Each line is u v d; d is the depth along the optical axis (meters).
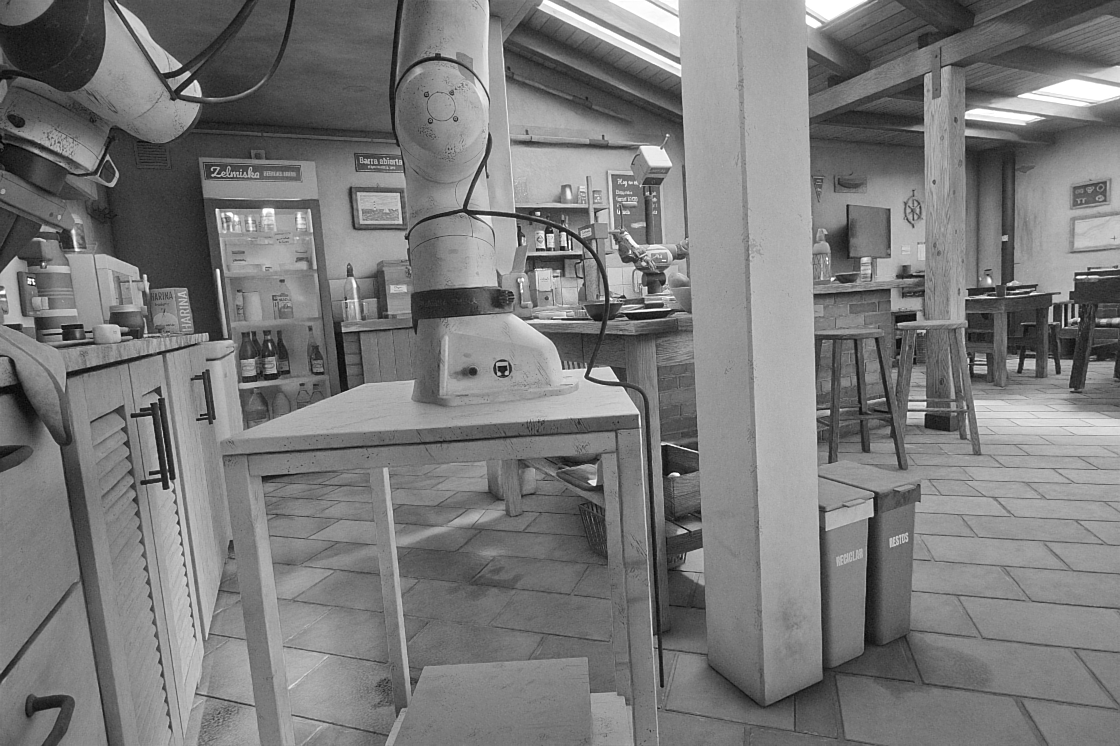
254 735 1.324
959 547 2.003
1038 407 3.982
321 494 3.136
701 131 1.270
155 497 1.203
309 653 1.637
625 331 1.468
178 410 1.564
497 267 2.739
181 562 1.395
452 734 0.833
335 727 1.337
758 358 1.219
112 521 0.923
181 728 1.198
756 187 1.187
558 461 2.477
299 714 1.386
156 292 2.043
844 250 6.330
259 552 0.605
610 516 1.007
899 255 6.717
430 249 0.727
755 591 1.272
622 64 4.495
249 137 3.875
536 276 4.284
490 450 0.589
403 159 0.782
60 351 0.754
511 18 2.696
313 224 3.512
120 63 0.565
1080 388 4.345
